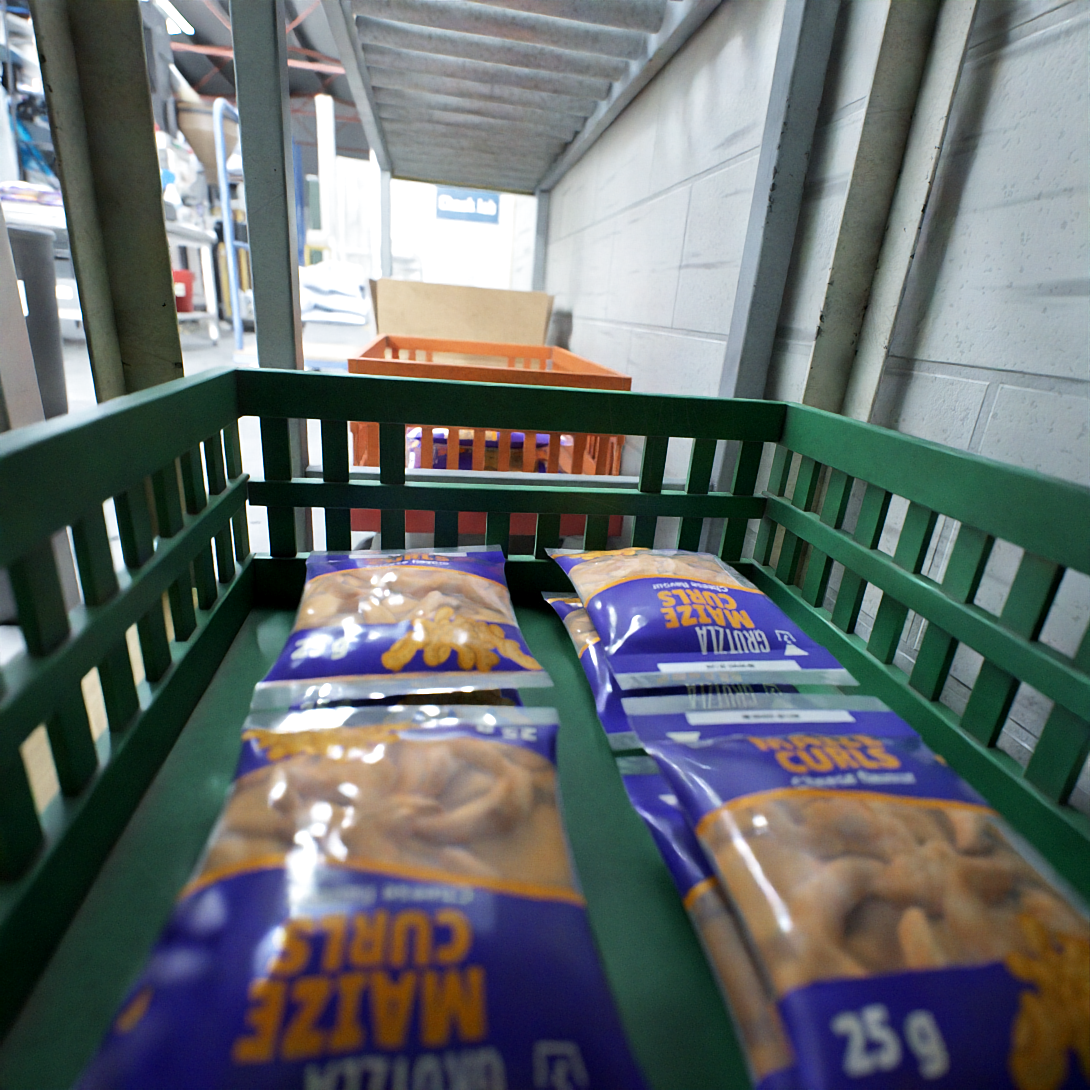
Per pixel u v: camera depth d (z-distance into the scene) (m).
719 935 0.204
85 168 0.373
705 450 0.446
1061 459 0.364
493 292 1.493
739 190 0.750
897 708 0.334
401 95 1.268
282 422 0.392
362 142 23.724
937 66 0.426
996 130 0.409
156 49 5.128
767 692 0.337
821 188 0.592
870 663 0.354
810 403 0.515
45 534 0.190
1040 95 0.379
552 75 1.128
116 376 0.413
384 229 1.882
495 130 1.413
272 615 0.411
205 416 0.324
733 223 0.764
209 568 0.345
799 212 0.627
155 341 0.420
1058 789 0.252
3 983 0.174
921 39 0.432
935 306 0.456
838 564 0.560
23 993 0.183
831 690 0.381
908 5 0.423
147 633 0.272
